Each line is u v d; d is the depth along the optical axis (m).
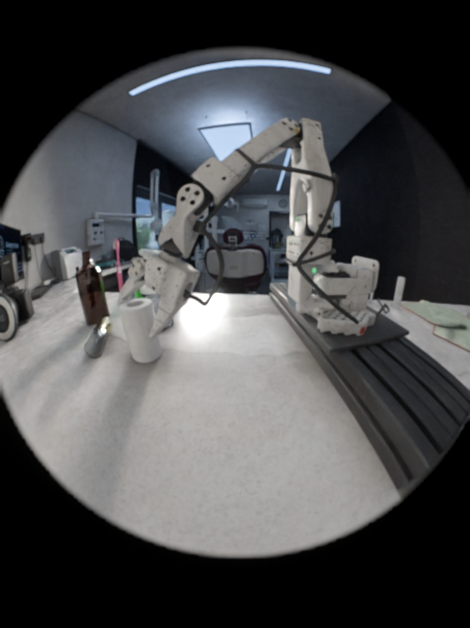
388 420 0.081
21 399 0.078
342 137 1.512
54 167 0.615
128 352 0.227
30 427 0.056
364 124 1.029
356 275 0.196
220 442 0.116
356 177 1.725
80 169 0.930
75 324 0.297
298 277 0.192
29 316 0.269
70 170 0.816
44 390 0.114
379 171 1.199
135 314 0.186
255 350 0.244
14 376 0.100
